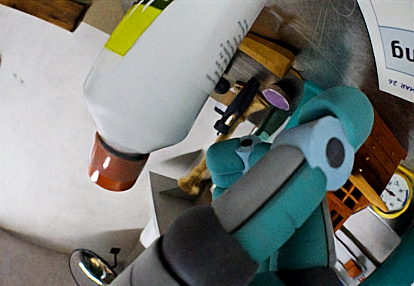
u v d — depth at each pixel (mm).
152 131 56
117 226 799
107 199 686
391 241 134
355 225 213
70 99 427
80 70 399
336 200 138
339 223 138
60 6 237
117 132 57
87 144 530
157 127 56
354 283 146
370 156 108
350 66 90
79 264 557
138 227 867
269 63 144
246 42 149
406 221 116
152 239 540
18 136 362
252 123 537
